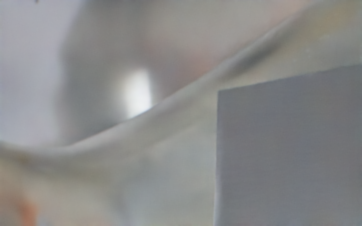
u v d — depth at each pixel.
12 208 0.075
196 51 0.143
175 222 0.079
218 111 0.052
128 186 0.082
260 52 0.094
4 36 0.143
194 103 0.091
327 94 0.051
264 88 0.055
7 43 0.143
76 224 0.077
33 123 0.147
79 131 0.147
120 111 0.146
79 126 0.147
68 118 0.147
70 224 0.076
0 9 0.141
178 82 0.144
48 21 0.142
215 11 0.141
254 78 0.090
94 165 0.085
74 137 0.147
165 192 0.081
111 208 0.080
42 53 0.143
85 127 0.147
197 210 0.080
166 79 0.144
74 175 0.083
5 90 0.145
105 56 0.143
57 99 0.146
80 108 0.146
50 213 0.076
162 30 0.142
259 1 0.140
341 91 0.051
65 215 0.077
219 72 0.095
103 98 0.145
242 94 0.054
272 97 0.052
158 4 0.141
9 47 0.143
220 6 0.141
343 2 0.096
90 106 0.146
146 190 0.081
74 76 0.144
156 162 0.084
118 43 0.143
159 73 0.144
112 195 0.081
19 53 0.143
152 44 0.143
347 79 0.053
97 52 0.143
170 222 0.079
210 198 0.080
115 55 0.143
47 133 0.147
